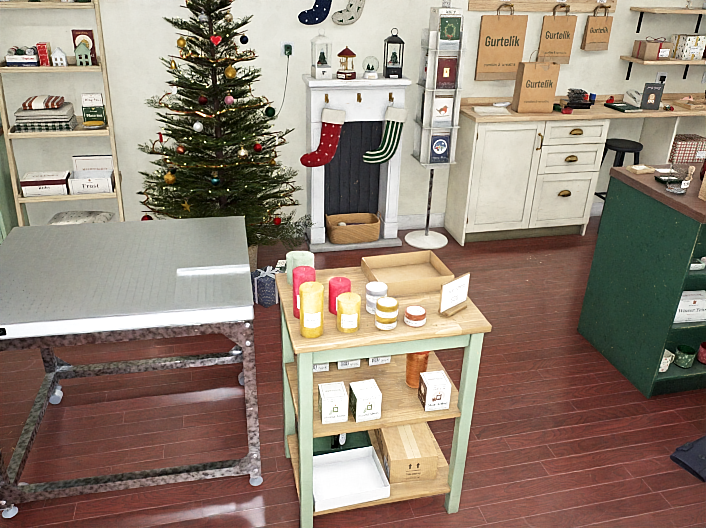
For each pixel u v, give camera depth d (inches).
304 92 154.57
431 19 146.66
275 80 151.62
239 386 111.14
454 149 158.19
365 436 93.51
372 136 162.74
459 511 87.23
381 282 74.84
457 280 73.86
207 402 106.92
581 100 163.95
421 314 71.47
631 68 173.00
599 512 87.77
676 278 101.77
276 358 119.20
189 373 114.17
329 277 82.47
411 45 155.68
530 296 144.32
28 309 73.75
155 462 93.99
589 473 94.47
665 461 97.22
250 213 134.70
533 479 93.05
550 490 91.19
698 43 164.58
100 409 104.51
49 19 134.63
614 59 170.56
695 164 118.54
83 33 135.01
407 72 158.49
